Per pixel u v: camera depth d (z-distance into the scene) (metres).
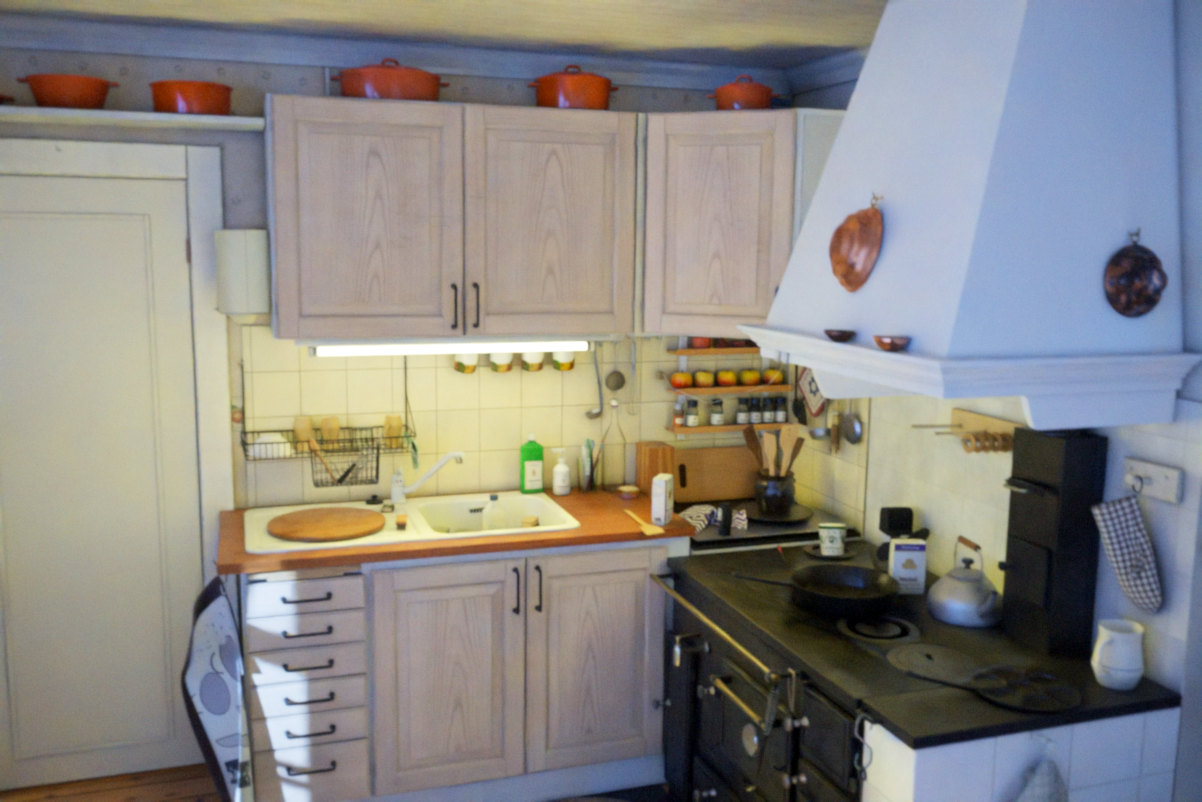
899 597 3.065
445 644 3.258
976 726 2.256
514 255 3.441
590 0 2.857
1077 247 2.314
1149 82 2.377
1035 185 2.279
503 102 3.698
